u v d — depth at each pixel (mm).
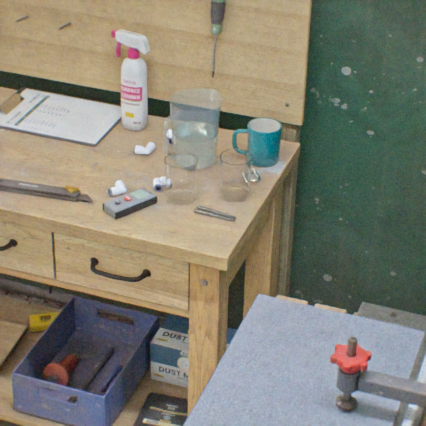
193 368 2725
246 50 2845
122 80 2896
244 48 2845
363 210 3111
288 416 2109
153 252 2544
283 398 2150
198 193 2706
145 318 3219
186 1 2836
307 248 3233
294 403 2139
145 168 2799
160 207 2649
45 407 3006
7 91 3133
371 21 2844
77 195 2653
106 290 2702
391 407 2136
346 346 2088
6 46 3080
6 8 3022
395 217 3089
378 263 3175
